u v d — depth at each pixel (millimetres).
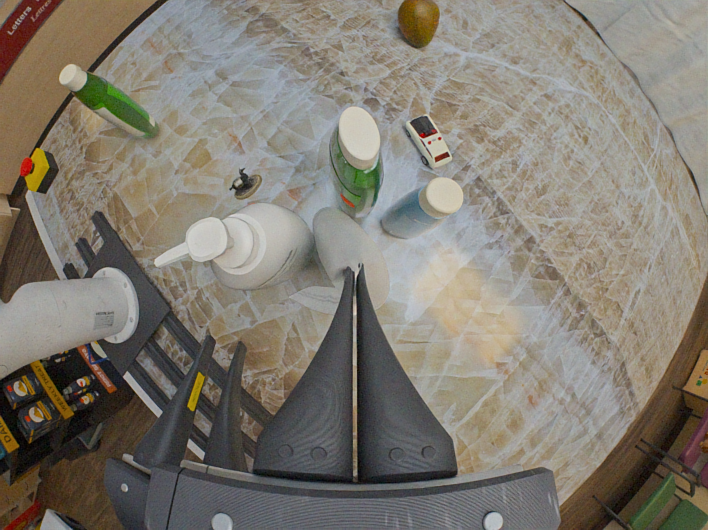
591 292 447
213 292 416
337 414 89
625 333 455
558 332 444
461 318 434
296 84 414
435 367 434
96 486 1129
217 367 410
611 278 449
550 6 433
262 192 416
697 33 194
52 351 218
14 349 149
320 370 103
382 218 401
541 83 434
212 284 415
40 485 1086
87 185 397
